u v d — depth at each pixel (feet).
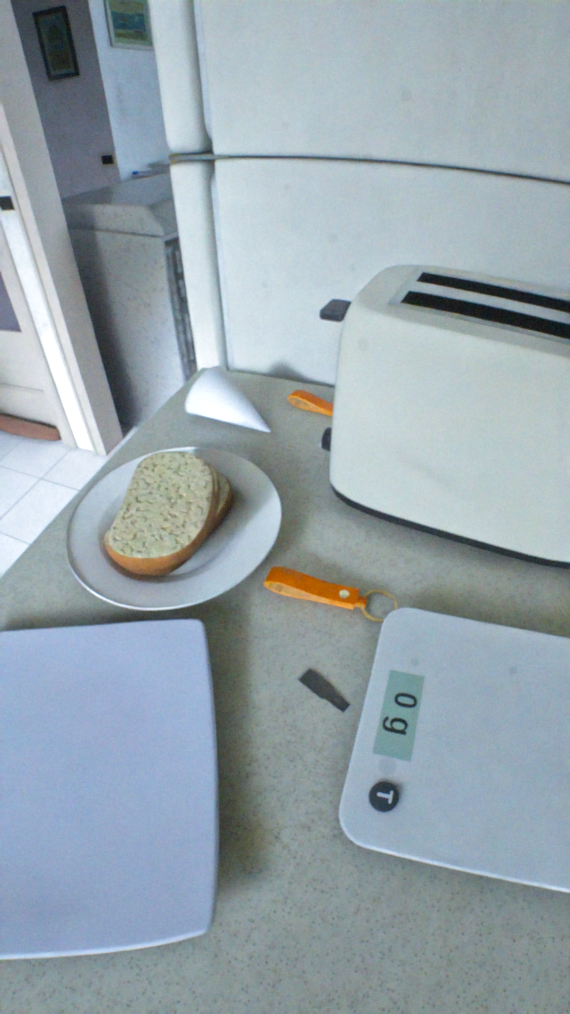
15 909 0.692
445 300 1.145
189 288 1.979
